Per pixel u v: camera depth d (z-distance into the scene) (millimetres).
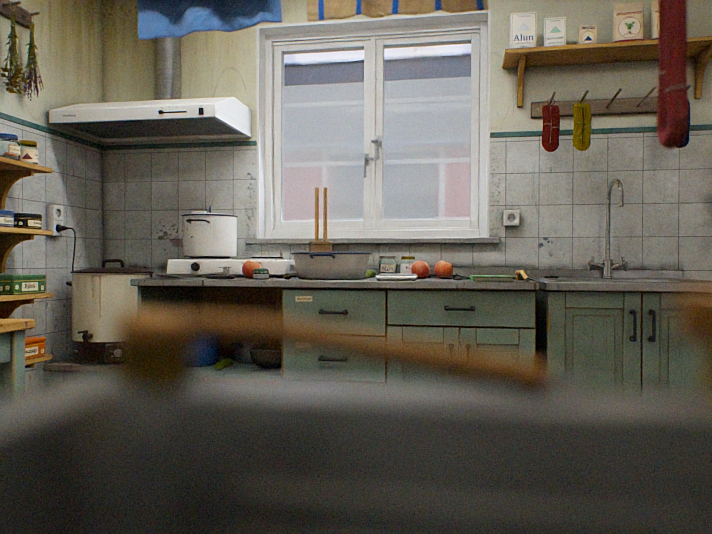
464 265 2939
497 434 290
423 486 295
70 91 3005
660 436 277
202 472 315
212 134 3066
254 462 310
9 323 1922
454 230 3045
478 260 2927
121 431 311
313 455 305
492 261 2915
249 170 3127
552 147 2688
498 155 2907
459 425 293
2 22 2570
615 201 2816
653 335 2187
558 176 2859
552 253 2866
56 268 2906
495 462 289
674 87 1192
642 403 299
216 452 314
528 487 286
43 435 274
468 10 1506
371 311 2404
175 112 2704
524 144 2885
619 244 2814
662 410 285
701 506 273
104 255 3275
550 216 2867
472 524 290
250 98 3124
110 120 2761
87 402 300
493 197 2912
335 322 2430
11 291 2381
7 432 253
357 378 2415
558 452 284
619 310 2247
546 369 315
